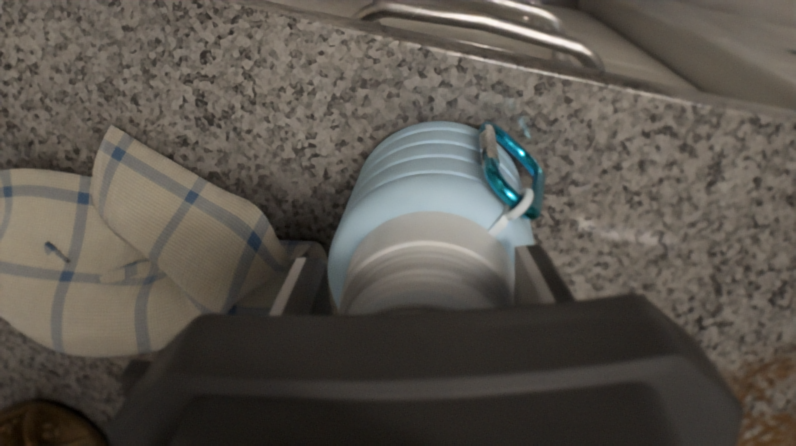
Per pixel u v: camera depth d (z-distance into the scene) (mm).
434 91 268
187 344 114
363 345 107
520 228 192
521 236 191
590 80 247
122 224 295
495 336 102
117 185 302
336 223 288
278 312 144
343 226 210
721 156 231
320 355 105
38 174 320
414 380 94
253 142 296
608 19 803
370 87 276
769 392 228
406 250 179
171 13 301
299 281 164
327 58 281
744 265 230
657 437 70
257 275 269
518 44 537
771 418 228
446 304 156
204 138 304
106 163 308
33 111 334
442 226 185
